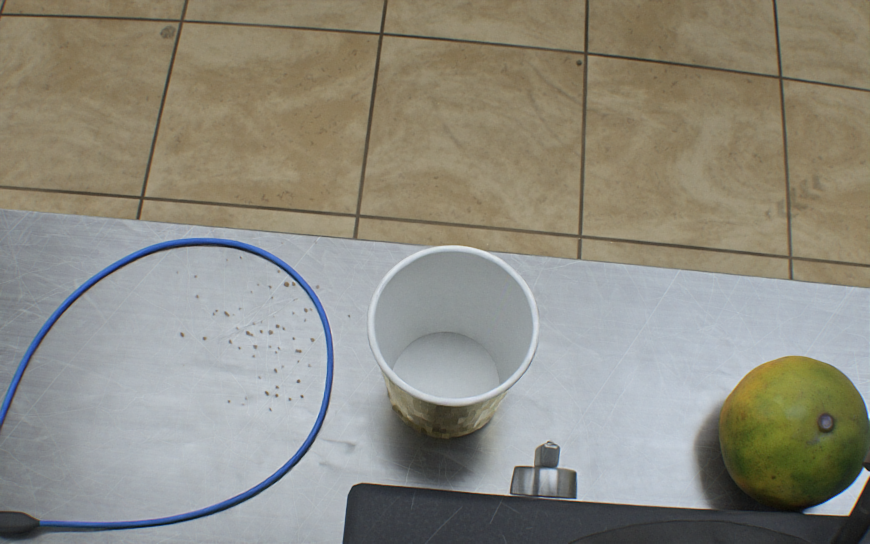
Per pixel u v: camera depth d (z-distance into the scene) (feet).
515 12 5.864
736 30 5.876
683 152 5.593
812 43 5.868
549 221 5.435
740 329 2.105
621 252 5.388
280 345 2.071
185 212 5.403
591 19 5.864
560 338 2.090
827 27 5.913
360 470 1.992
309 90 5.660
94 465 1.979
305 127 5.583
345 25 5.806
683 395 2.056
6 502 1.947
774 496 1.860
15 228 2.140
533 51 5.779
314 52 5.742
